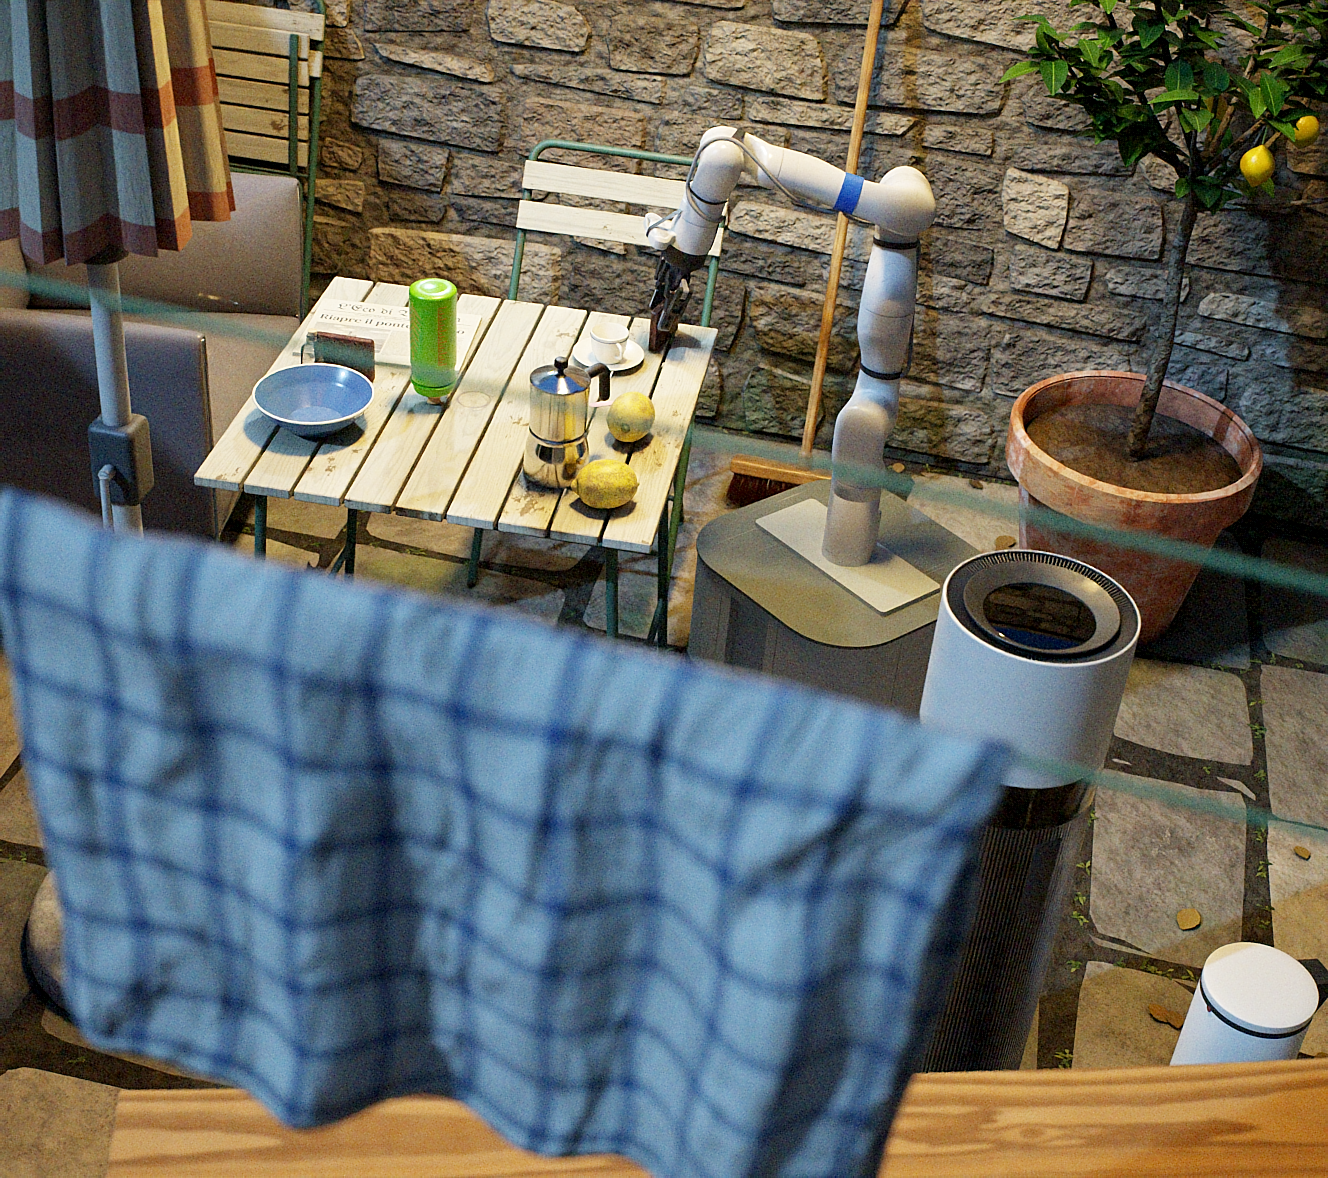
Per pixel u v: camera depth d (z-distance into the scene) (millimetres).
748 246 4229
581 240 4304
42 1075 2820
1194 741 3655
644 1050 901
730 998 818
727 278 4285
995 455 4372
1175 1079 1793
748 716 757
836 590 3460
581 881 822
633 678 765
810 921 786
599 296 4376
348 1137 1677
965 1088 1769
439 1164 1660
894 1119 916
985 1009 2556
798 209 4151
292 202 3752
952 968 849
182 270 3741
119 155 2166
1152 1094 1776
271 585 780
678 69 4028
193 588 782
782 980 797
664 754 780
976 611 2306
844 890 786
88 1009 954
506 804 808
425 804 841
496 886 851
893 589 3458
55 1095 2791
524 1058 919
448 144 4263
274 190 3736
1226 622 3987
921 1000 851
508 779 800
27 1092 2792
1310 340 4033
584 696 773
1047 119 3893
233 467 2889
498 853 833
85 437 3324
